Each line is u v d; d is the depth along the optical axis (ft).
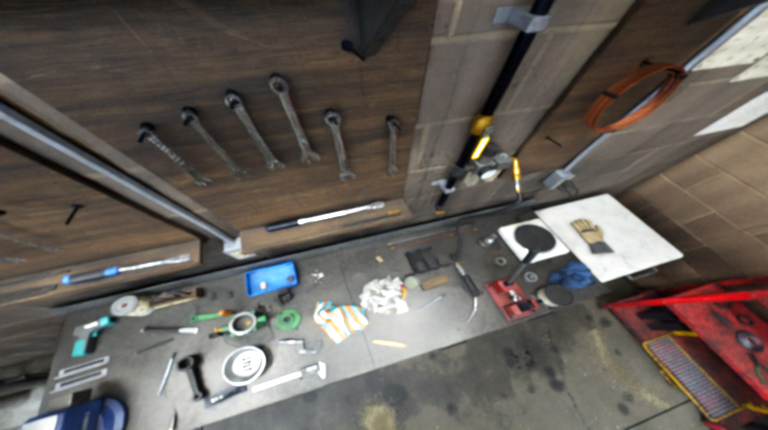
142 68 1.039
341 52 1.197
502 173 2.992
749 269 4.557
